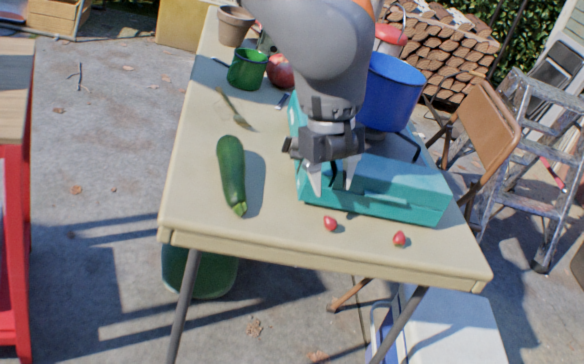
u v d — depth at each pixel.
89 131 2.175
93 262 1.592
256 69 1.204
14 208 0.925
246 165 0.964
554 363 1.844
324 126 0.757
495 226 2.578
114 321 1.437
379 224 0.938
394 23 3.243
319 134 0.761
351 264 0.866
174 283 1.529
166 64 2.968
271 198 0.902
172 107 2.567
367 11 0.681
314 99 0.725
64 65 2.599
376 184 0.893
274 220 0.854
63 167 1.924
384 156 0.992
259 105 1.189
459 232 1.000
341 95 0.719
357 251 0.854
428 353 1.251
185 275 0.936
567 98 2.172
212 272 1.519
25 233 1.413
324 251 0.839
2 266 1.273
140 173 2.047
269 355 1.516
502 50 3.385
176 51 3.171
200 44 1.402
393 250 0.885
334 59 0.655
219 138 1.014
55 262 1.537
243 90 1.230
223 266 1.509
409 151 1.046
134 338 1.413
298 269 1.873
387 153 1.006
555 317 2.091
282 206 0.893
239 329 1.564
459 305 1.442
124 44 3.033
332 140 0.761
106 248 1.660
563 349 1.928
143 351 1.388
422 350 1.254
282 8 0.634
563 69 3.409
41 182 1.813
